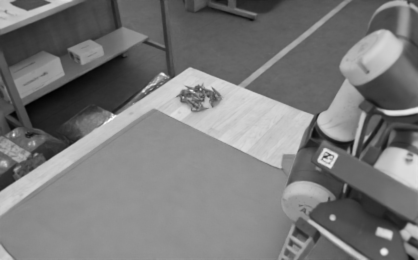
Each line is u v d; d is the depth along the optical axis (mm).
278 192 857
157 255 749
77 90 2816
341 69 437
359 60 417
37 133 1626
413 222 343
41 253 761
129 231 792
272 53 3135
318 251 746
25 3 1963
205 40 3339
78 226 806
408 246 551
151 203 844
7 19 1818
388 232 406
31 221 814
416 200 345
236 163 929
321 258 735
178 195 858
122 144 991
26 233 796
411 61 413
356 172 376
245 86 2794
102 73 2982
